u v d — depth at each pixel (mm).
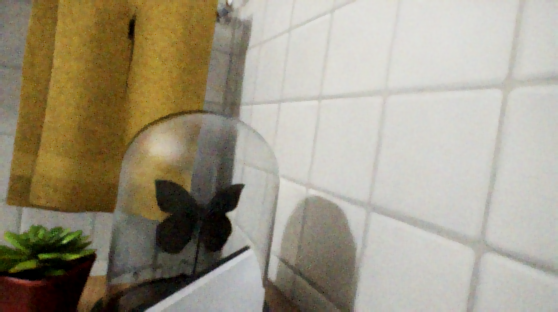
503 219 207
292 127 455
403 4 299
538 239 189
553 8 195
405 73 289
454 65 247
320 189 382
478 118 227
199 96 574
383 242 291
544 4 199
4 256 226
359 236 318
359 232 319
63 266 264
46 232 281
